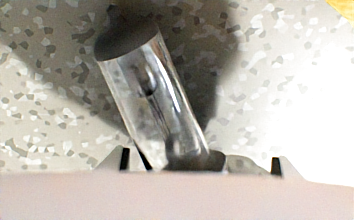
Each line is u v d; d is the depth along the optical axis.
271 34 0.212
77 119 0.227
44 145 0.232
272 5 0.206
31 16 0.204
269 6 0.207
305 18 0.209
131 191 0.051
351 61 0.219
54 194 0.051
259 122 0.231
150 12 0.206
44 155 0.235
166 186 0.052
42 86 0.219
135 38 0.193
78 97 0.222
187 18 0.207
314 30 0.212
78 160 0.237
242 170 0.214
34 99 0.221
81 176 0.053
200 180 0.053
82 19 0.206
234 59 0.217
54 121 0.227
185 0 0.204
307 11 0.208
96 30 0.208
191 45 0.213
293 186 0.052
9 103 0.222
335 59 0.219
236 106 0.227
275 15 0.208
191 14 0.207
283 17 0.209
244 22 0.209
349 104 0.229
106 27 0.208
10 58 0.212
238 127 0.232
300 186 0.053
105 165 0.209
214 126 0.231
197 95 0.224
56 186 0.052
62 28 0.207
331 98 0.227
